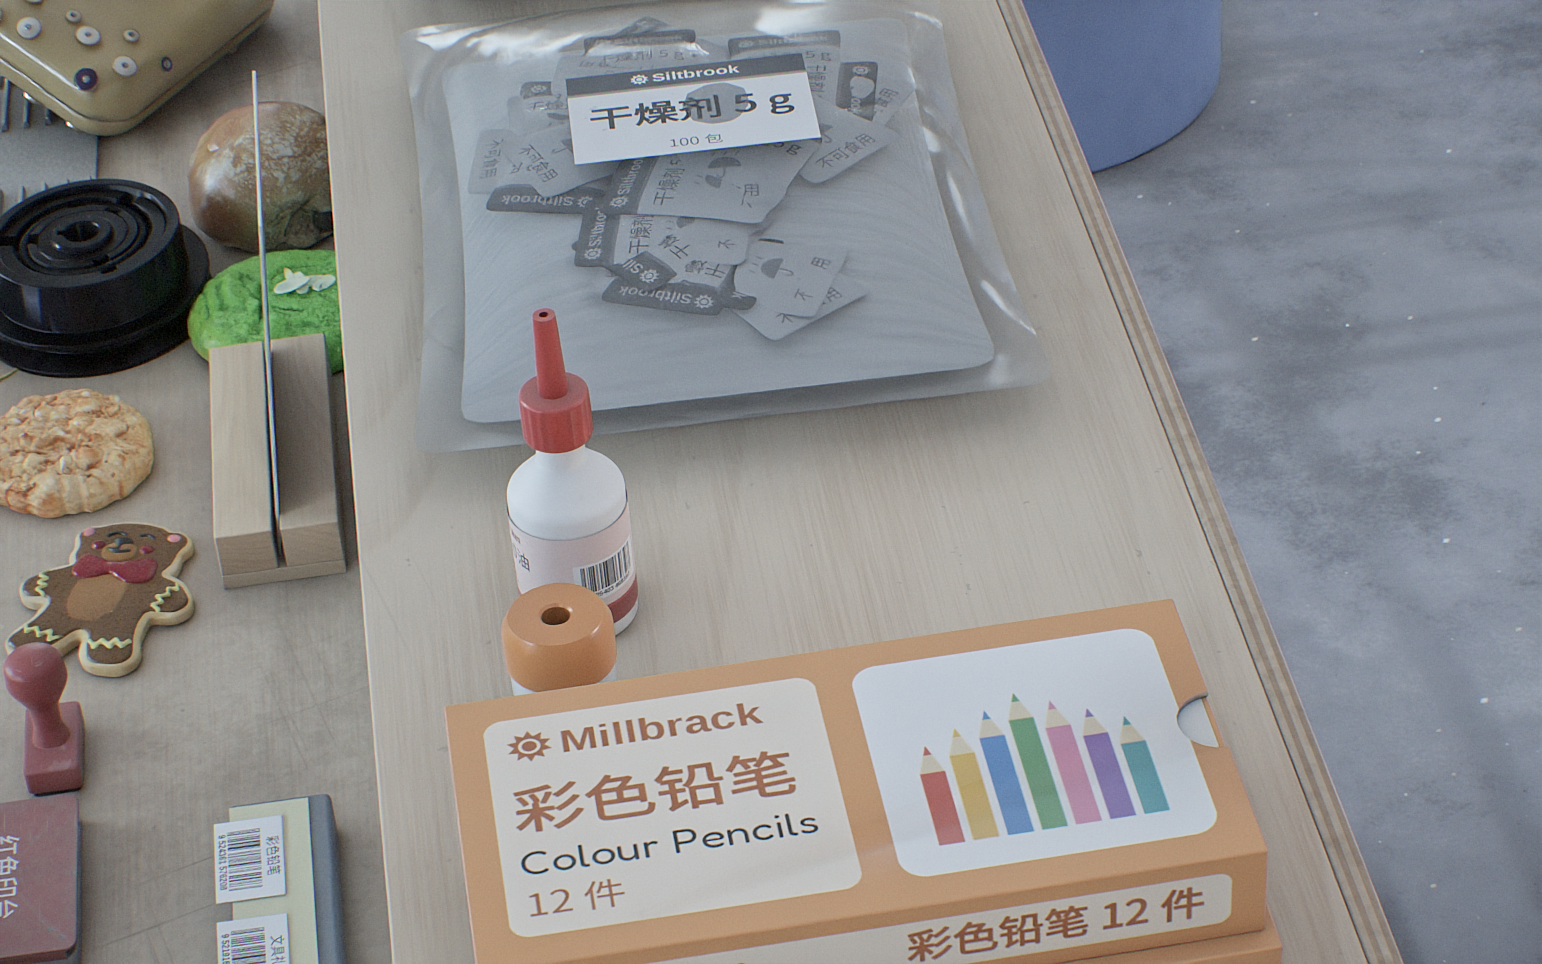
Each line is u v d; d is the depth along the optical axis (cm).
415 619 103.8
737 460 108.9
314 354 178.8
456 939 93.3
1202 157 336.6
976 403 110.5
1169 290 319.6
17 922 149.8
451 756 90.6
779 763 89.6
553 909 86.0
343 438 178.4
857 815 87.9
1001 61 126.6
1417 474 296.2
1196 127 340.9
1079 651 92.3
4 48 200.0
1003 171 120.8
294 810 153.4
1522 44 349.7
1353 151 336.0
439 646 102.8
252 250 191.7
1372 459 298.2
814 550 105.2
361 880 152.9
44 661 155.9
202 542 172.4
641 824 88.2
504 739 91.0
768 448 109.3
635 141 114.3
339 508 171.0
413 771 98.6
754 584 104.1
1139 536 104.8
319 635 166.2
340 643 165.7
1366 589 284.8
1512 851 260.0
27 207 188.5
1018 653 92.4
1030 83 125.3
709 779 89.3
